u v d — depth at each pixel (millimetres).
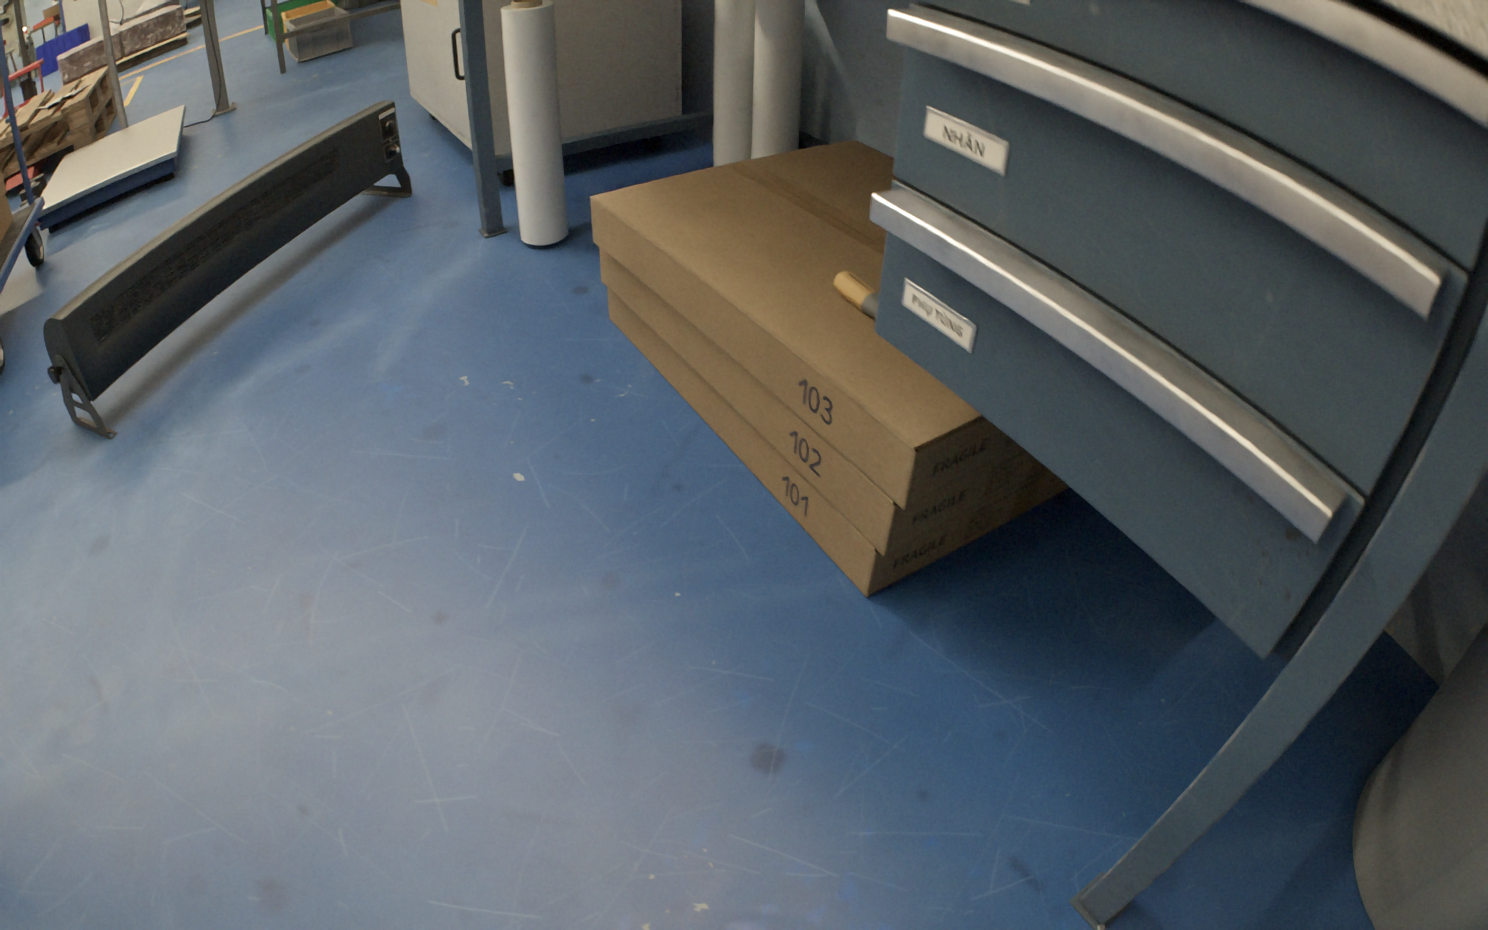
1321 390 363
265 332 1464
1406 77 230
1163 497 495
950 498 951
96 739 790
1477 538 747
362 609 978
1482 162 226
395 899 705
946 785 817
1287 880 679
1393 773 661
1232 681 891
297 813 763
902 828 782
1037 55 434
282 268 1665
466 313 1489
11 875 619
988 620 981
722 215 1212
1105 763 823
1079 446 550
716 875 747
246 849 722
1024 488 1070
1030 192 505
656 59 1886
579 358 1377
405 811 781
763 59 1556
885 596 1011
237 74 3419
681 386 1285
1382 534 347
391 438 1223
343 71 3090
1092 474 547
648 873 747
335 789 791
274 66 3413
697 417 1263
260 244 1500
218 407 1287
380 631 955
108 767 764
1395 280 278
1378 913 598
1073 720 869
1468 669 567
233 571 1013
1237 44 327
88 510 1089
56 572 986
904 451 839
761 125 1655
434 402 1289
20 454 1193
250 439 1222
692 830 783
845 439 923
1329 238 305
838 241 1156
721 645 956
